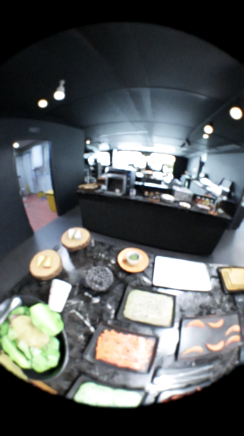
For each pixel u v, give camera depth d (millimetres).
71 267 555
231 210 2291
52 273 419
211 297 356
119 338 231
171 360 129
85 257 637
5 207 1268
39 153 3218
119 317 330
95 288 413
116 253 689
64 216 2820
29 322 152
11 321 119
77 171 3109
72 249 579
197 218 1440
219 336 143
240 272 392
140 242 1981
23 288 352
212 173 3746
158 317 303
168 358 142
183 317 305
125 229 1960
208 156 4046
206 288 407
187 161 7911
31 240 1821
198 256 1689
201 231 1495
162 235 1768
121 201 1743
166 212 1577
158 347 191
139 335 257
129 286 469
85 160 6306
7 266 1113
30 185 4691
